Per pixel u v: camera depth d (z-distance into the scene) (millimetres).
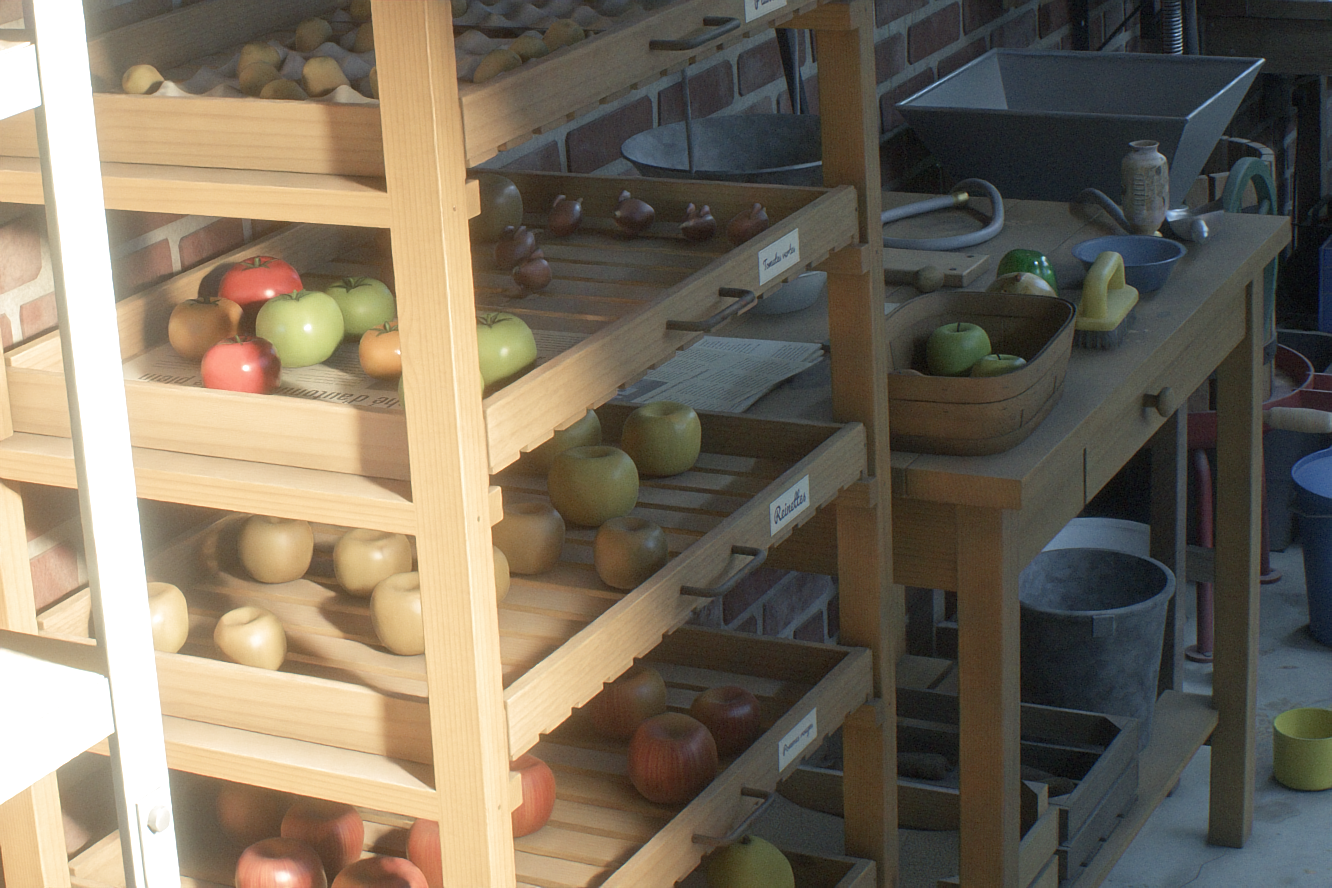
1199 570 4193
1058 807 3177
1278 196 5886
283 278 2471
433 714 2118
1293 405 4248
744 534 2471
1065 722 3473
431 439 2051
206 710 2296
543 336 2398
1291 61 4940
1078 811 3243
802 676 2791
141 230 2565
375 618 2352
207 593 2543
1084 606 3696
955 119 3825
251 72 2226
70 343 1465
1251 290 3493
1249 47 4978
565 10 2492
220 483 2173
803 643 2785
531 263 2510
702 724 2560
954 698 3554
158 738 1551
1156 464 3769
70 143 1451
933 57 4142
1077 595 3696
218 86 2236
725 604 3662
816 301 3352
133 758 1534
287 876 2379
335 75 2211
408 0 1962
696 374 3086
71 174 1453
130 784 1533
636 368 2273
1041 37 4531
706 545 2410
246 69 2231
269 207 2077
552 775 2522
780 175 2837
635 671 2708
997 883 2856
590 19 2421
